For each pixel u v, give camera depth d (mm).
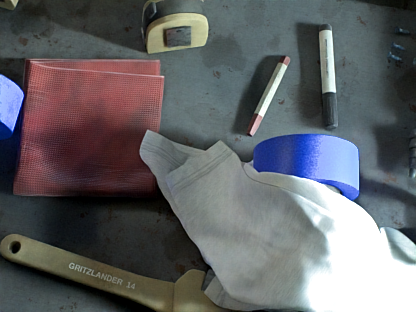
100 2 926
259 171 771
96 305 802
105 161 851
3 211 833
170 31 851
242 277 733
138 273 815
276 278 710
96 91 879
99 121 867
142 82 883
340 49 914
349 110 887
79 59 895
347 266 702
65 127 863
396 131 880
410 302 792
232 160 845
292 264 704
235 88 892
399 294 792
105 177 842
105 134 862
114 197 843
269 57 908
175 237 829
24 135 854
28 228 828
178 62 902
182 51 907
